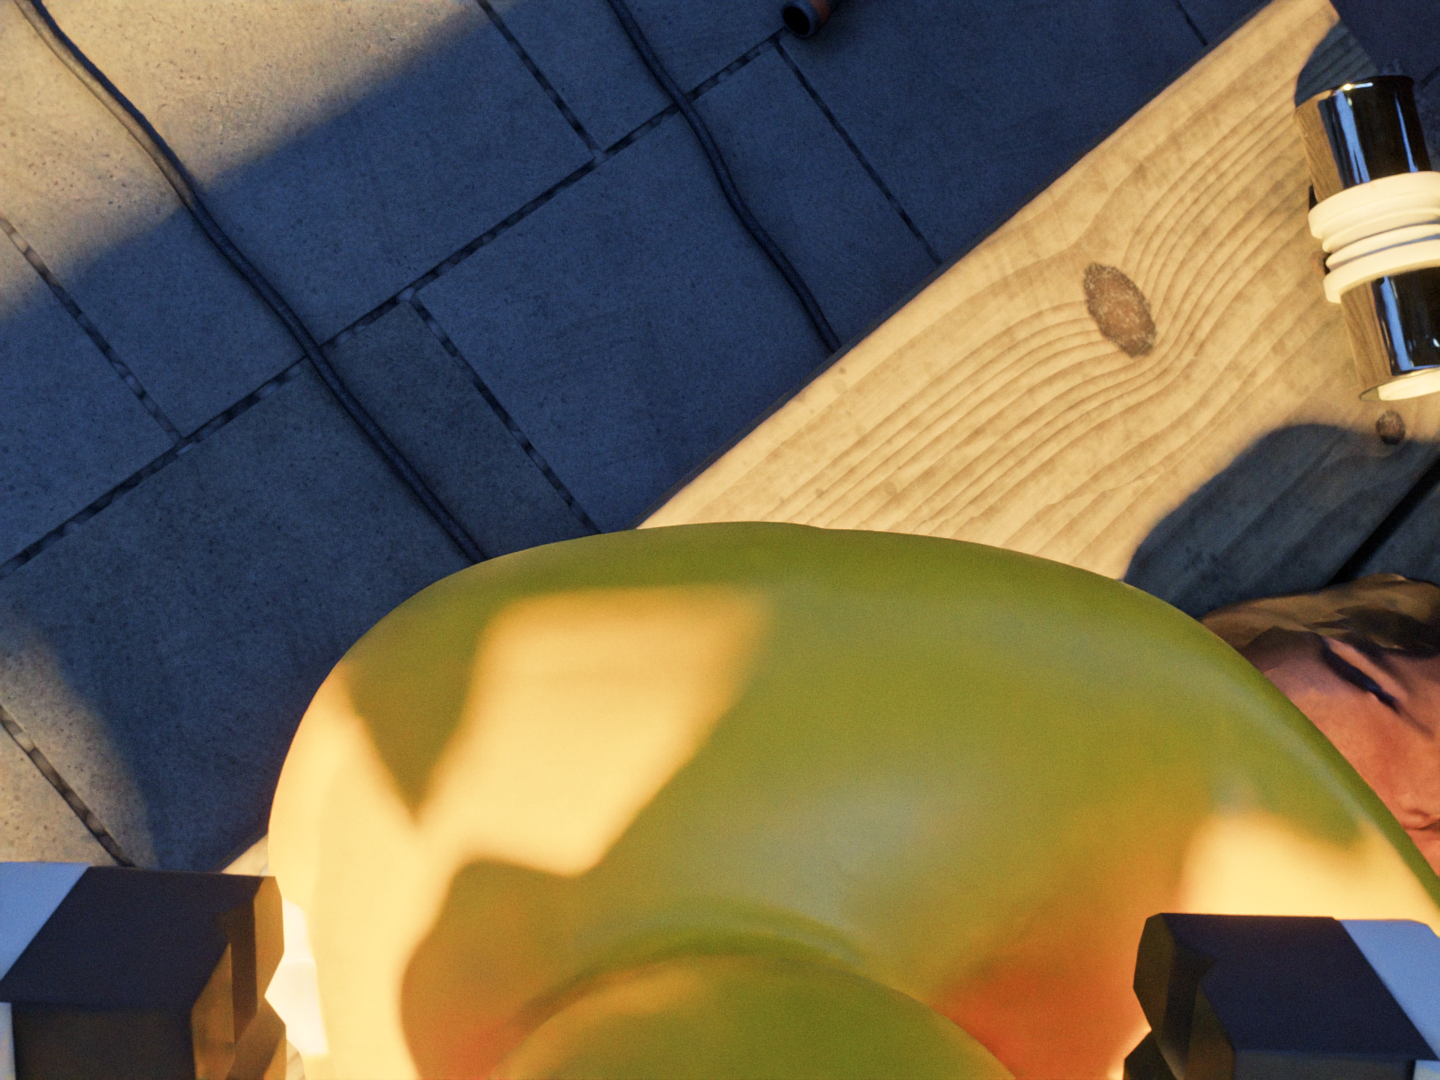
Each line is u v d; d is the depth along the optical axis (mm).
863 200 1462
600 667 118
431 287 1293
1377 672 352
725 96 1428
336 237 1271
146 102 1234
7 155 1188
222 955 85
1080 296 411
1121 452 407
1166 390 416
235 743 1171
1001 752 116
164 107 1239
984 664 118
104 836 1128
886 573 123
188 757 1157
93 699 1140
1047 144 1553
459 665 121
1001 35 1558
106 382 1185
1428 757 346
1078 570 131
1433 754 347
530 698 118
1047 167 1548
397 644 125
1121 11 1621
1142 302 418
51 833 1114
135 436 1185
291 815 127
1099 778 118
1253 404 426
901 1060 92
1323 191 431
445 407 1278
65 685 1135
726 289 1392
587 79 1380
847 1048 91
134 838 1133
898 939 113
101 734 1138
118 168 1217
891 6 1515
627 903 113
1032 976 115
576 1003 103
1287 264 439
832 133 1463
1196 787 121
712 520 361
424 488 1248
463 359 1293
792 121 1450
